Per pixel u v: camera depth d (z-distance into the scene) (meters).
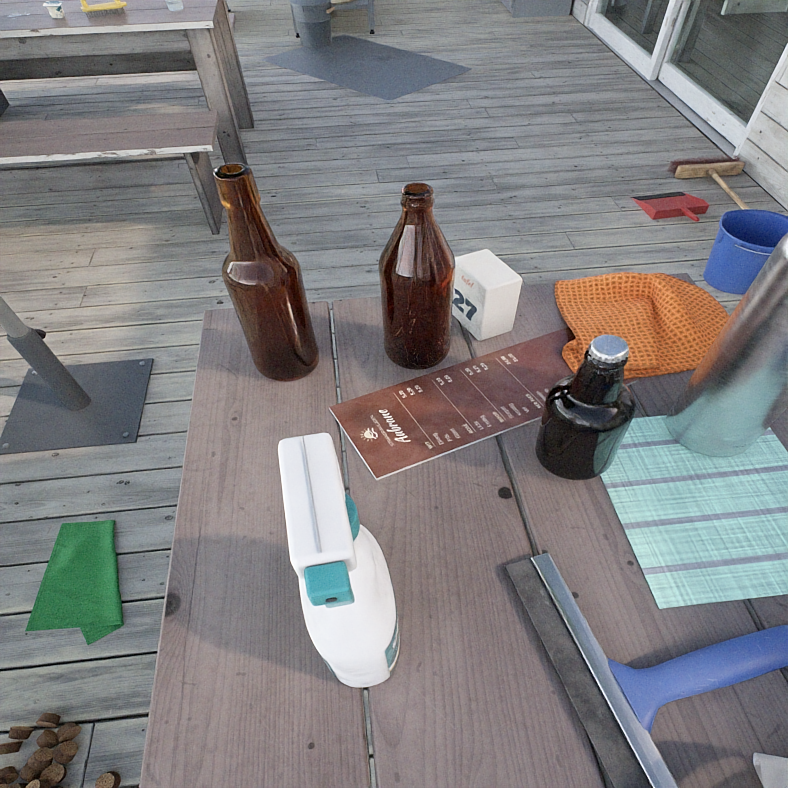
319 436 0.273
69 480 1.699
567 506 0.534
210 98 2.514
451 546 0.509
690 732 0.412
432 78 3.724
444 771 0.398
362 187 2.814
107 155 2.182
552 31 4.319
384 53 4.039
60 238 2.547
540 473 0.559
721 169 2.802
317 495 0.247
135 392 1.918
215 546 0.511
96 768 1.217
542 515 0.528
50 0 2.457
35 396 1.911
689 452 0.571
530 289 0.748
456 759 0.402
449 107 3.426
